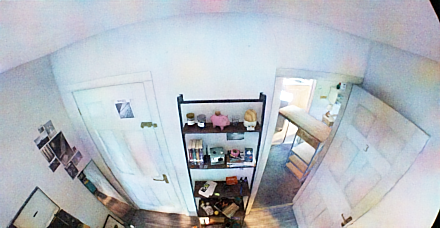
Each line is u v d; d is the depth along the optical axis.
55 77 0.879
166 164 1.333
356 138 0.897
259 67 0.899
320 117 2.855
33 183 0.575
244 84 0.958
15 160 0.454
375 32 0.395
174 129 1.141
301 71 0.881
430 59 0.242
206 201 1.614
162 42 0.820
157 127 1.114
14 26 0.102
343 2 0.231
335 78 0.888
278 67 0.893
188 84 0.961
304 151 2.347
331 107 2.539
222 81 0.950
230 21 0.761
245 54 0.860
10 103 0.444
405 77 0.462
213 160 1.100
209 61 0.885
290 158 2.525
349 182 0.915
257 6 0.529
